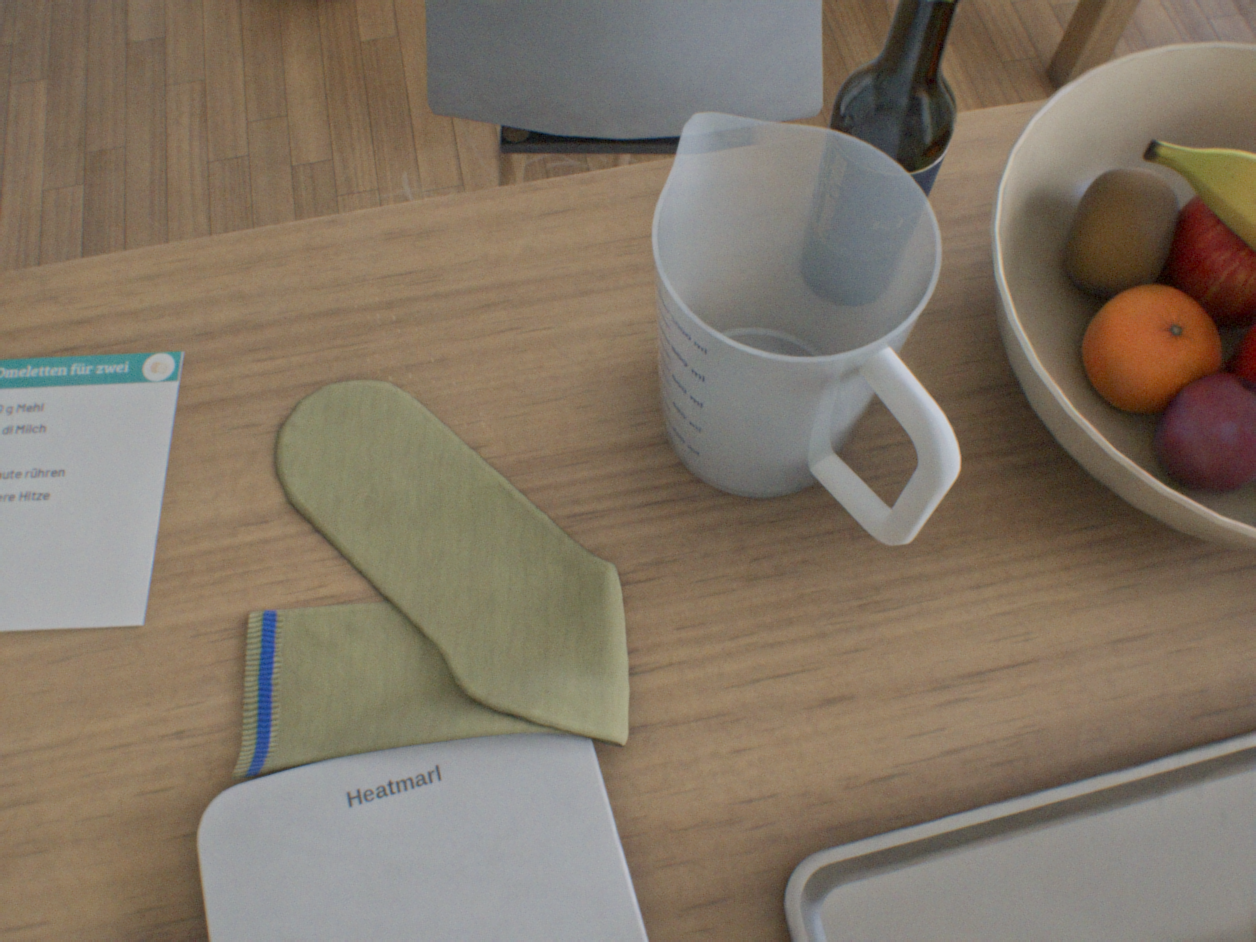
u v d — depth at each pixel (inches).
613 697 17.87
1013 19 73.89
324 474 20.11
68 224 66.57
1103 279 20.07
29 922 16.89
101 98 70.95
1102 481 18.22
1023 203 20.64
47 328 21.58
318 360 21.25
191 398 20.90
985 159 23.38
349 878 16.54
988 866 17.21
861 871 17.11
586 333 21.51
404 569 19.32
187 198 67.38
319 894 16.44
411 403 20.73
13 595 19.15
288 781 17.16
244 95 70.98
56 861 17.29
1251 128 21.46
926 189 18.60
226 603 19.14
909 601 19.16
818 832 17.50
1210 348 19.14
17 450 20.37
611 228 22.59
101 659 18.71
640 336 21.48
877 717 18.29
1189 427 18.32
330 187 67.70
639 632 18.92
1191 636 18.87
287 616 18.96
